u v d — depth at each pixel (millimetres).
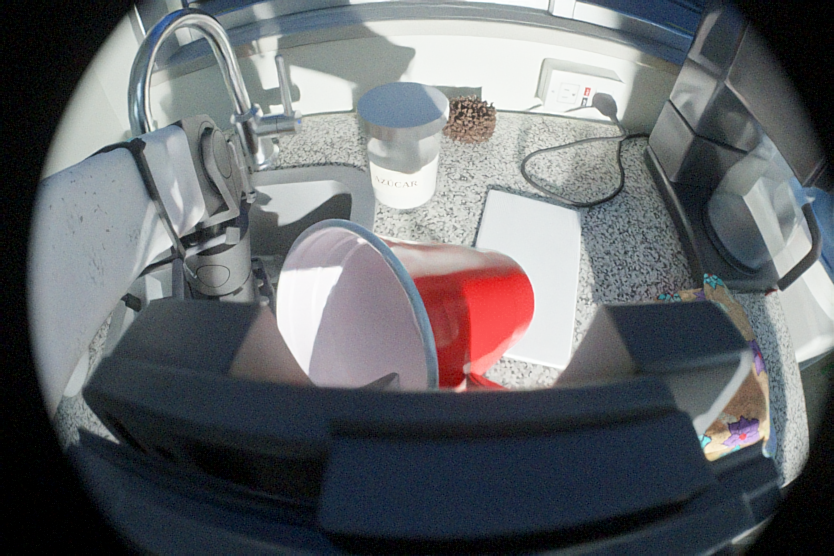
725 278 332
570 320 341
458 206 411
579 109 460
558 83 425
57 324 53
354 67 446
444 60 443
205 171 168
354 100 498
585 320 345
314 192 442
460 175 436
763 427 194
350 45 413
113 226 89
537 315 343
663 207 426
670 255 387
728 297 313
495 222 396
